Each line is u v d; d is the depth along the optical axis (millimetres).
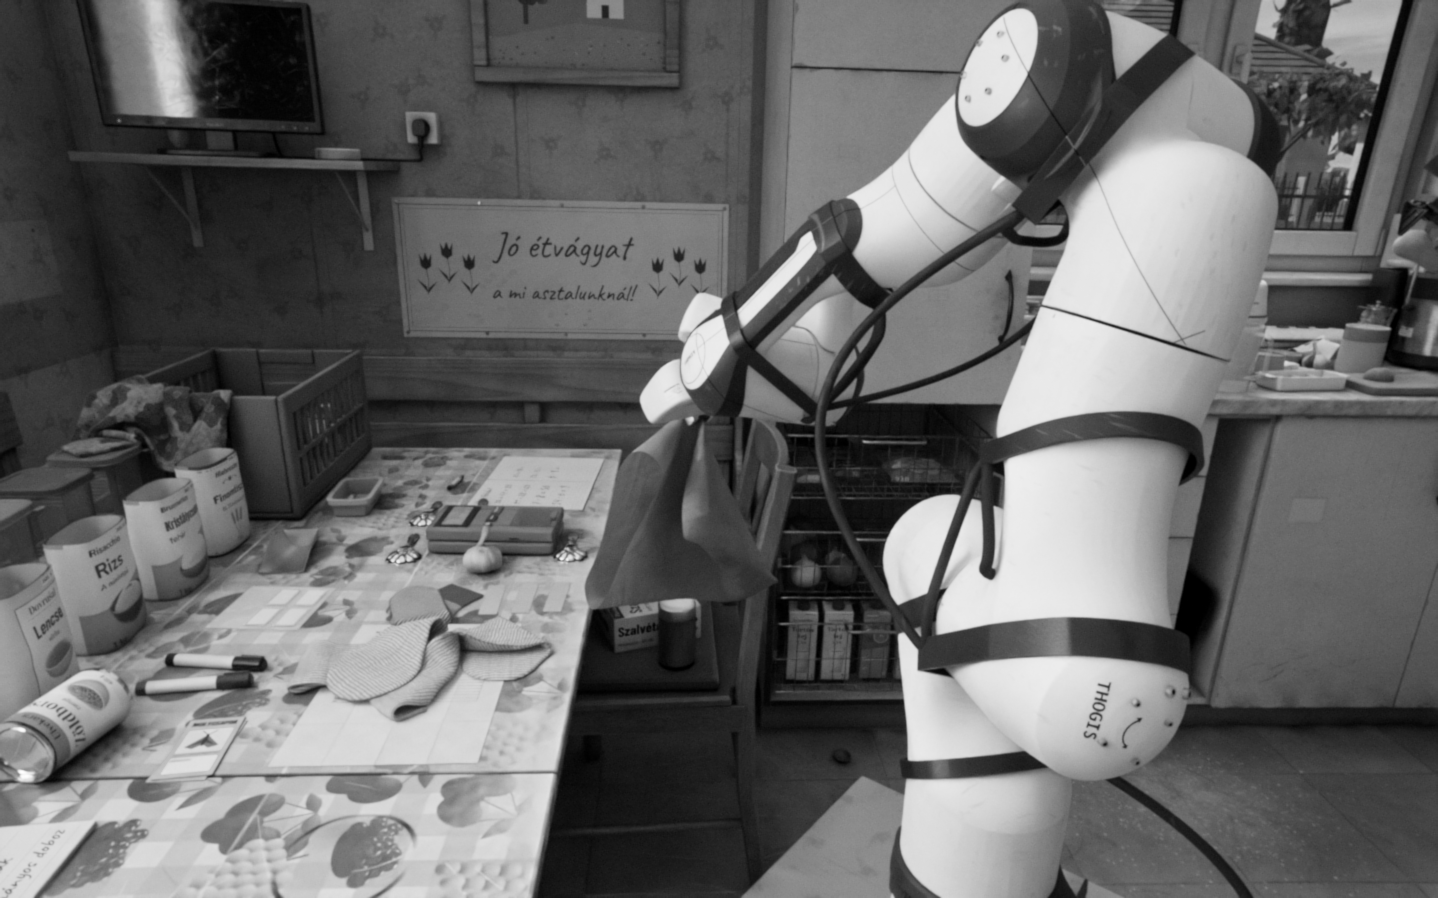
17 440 1920
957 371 861
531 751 939
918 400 1906
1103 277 489
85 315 2209
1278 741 2240
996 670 497
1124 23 514
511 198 2270
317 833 817
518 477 1747
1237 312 482
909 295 1832
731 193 2293
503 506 1477
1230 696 2184
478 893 754
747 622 1519
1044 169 516
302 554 1386
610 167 2258
